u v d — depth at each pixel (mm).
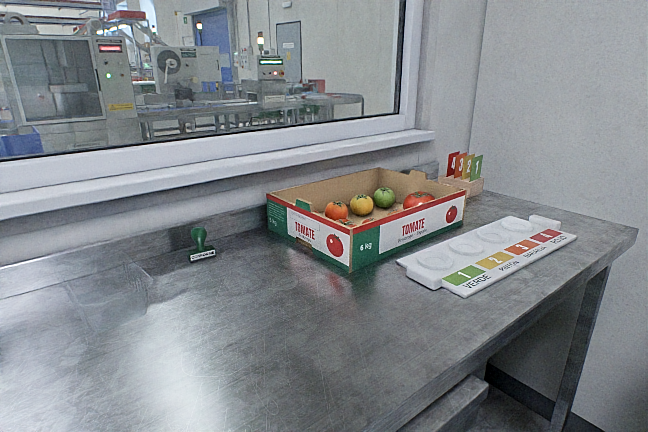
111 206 814
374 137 1221
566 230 1005
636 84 1112
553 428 1272
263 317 673
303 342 613
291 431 466
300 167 1079
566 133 1277
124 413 491
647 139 1120
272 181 1039
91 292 750
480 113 1488
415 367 561
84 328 648
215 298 728
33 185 745
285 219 952
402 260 843
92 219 800
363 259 827
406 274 795
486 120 1476
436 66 1307
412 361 572
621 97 1145
